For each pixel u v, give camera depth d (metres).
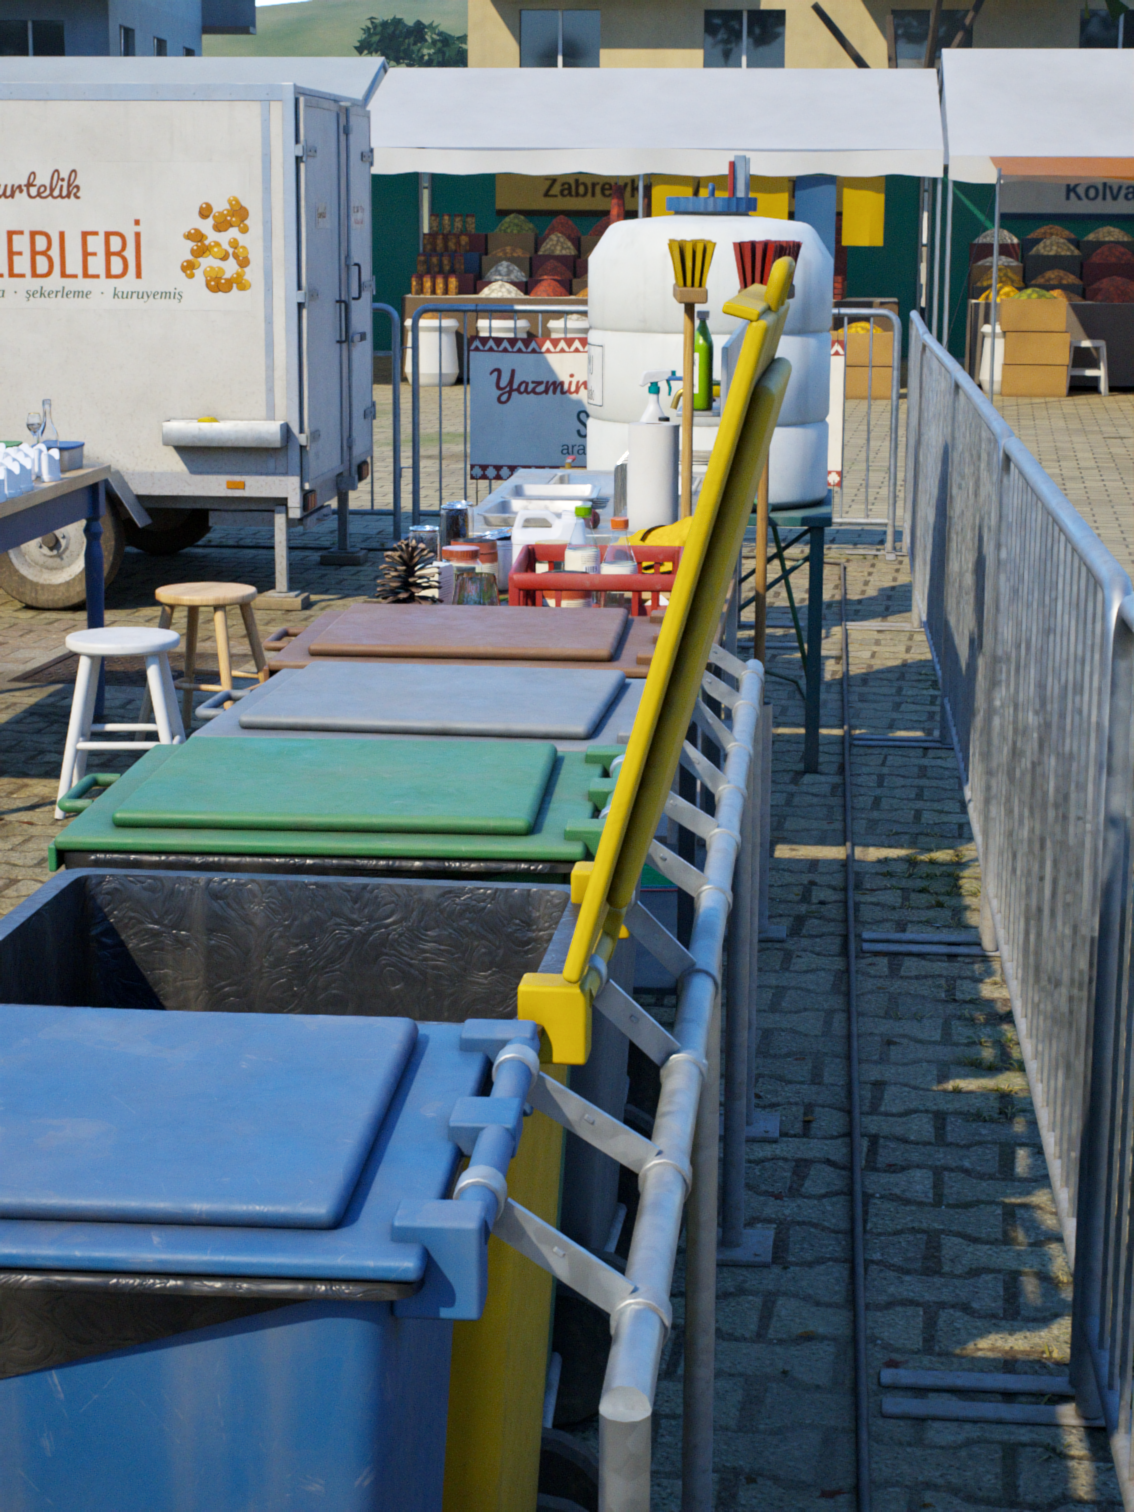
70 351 10.134
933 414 8.901
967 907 5.989
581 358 12.029
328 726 3.395
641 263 7.198
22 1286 1.724
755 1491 3.259
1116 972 3.314
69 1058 2.037
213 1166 1.811
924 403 9.583
